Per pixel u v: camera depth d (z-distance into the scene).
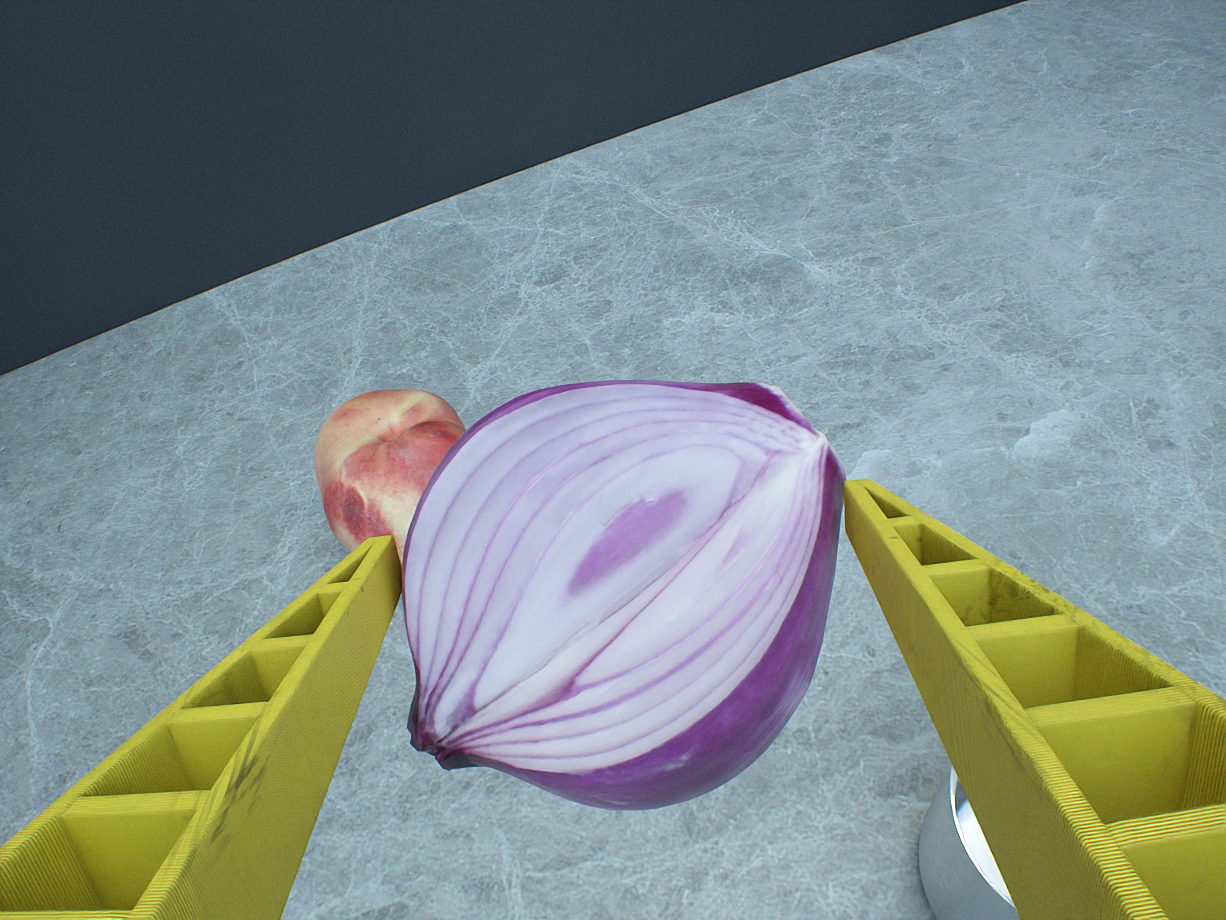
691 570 0.144
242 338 0.613
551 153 0.700
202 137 0.581
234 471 0.531
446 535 0.141
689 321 0.561
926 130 0.666
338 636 0.119
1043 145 0.636
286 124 0.599
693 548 0.148
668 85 0.701
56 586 0.493
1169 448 0.451
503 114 0.661
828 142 0.671
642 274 0.597
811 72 0.743
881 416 0.492
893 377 0.509
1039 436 0.468
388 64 0.601
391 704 0.419
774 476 0.150
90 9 0.502
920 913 0.331
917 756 0.370
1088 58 0.709
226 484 0.525
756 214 0.624
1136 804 0.082
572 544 0.144
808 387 0.513
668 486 0.146
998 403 0.486
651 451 0.145
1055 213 0.584
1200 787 0.079
